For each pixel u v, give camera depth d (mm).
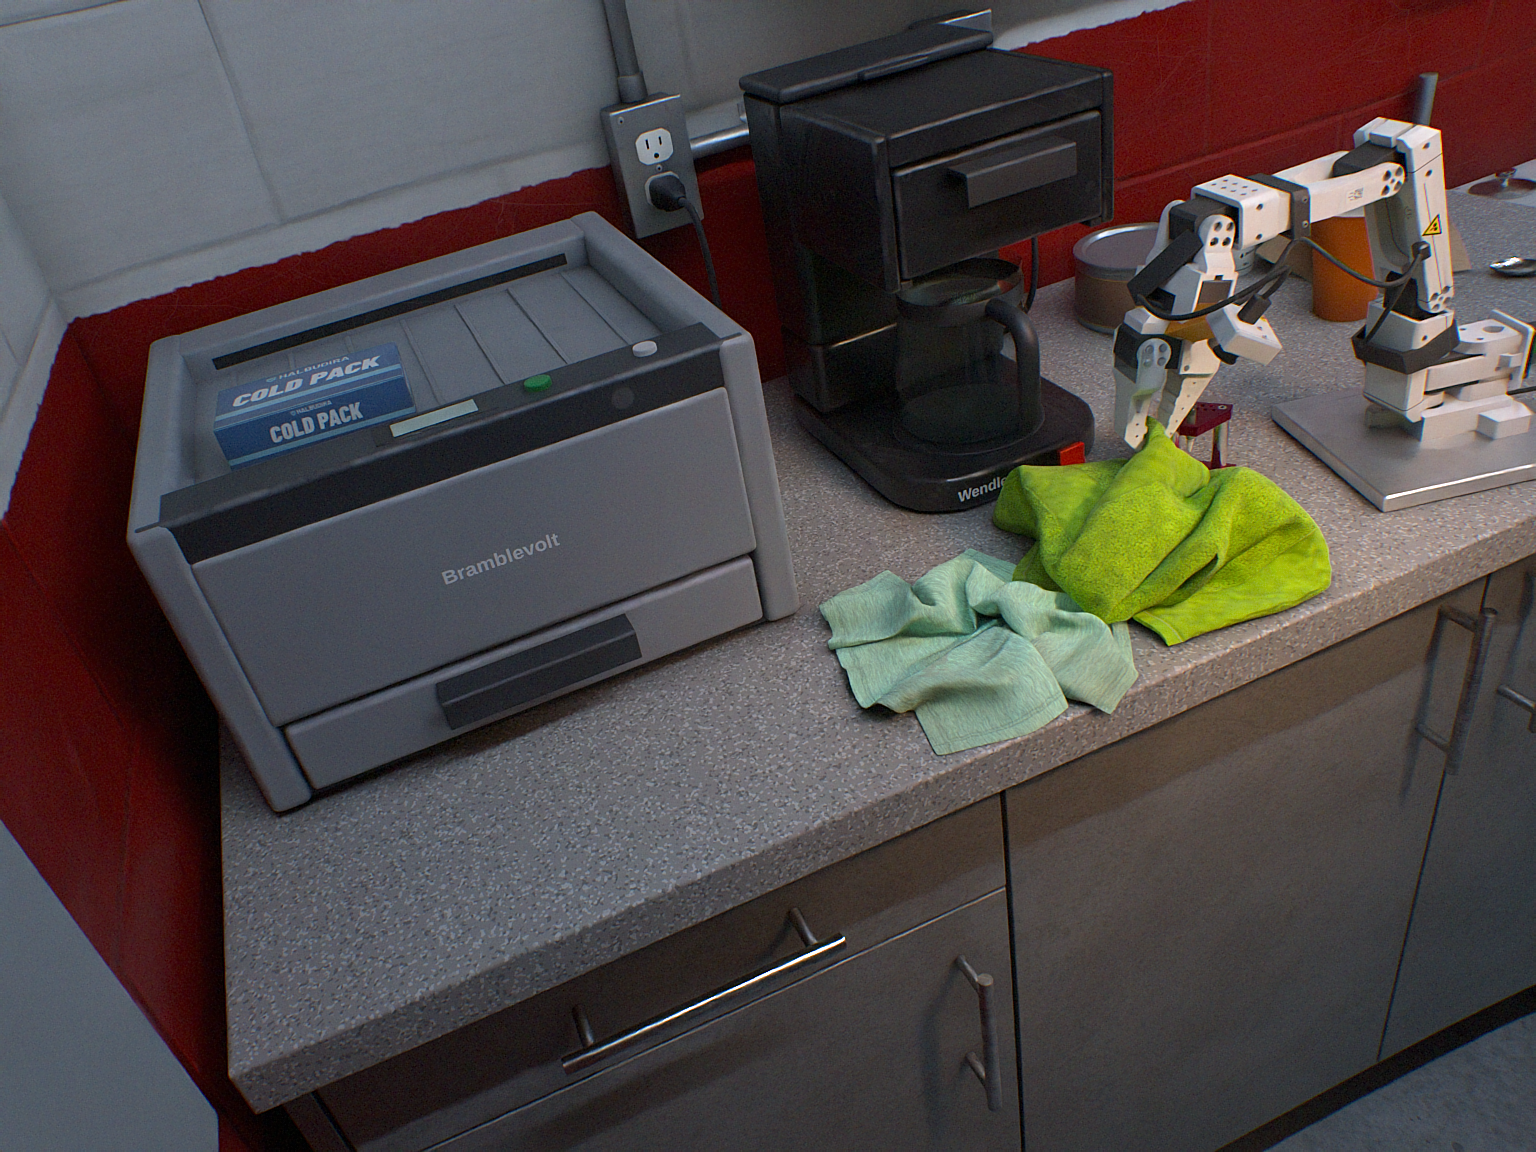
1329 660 899
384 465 723
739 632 902
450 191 1067
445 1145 800
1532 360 900
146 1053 343
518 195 1090
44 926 308
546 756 824
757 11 1088
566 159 1090
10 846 306
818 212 933
